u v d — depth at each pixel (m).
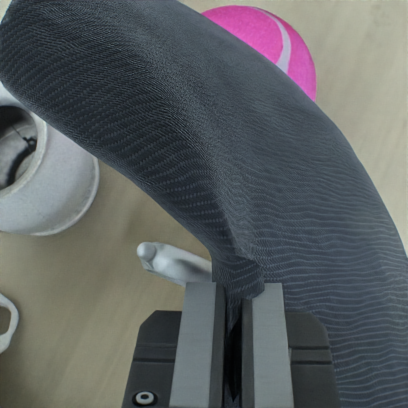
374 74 0.328
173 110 0.126
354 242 0.158
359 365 0.147
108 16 0.141
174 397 0.093
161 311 0.121
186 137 0.124
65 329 0.332
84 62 0.130
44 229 0.325
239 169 0.138
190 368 0.099
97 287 0.333
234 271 0.119
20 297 0.342
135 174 0.124
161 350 0.110
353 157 0.185
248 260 0.118
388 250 0.168
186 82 0.139
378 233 0.168
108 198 0.344
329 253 0.151
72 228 0.344
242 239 0.129
